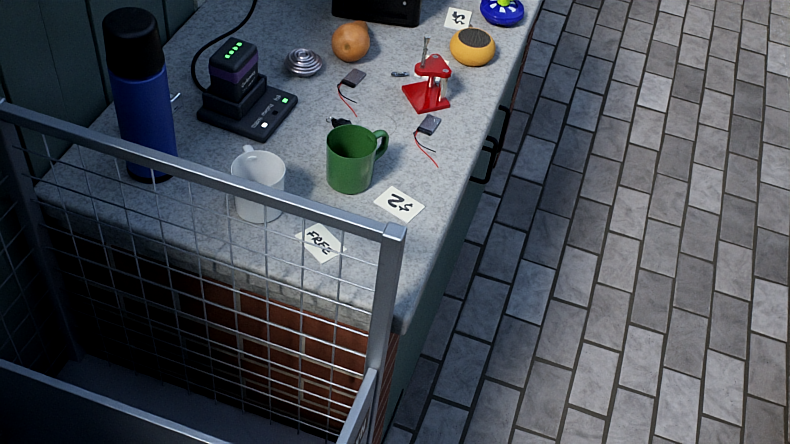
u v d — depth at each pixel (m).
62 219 1.238
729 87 2.925
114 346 1.518
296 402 1.448
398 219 1.260
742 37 3.144
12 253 1.252
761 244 2.440
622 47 3.019
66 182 1.238
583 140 2.659
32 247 1.243
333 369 1.332
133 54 1.077
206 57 1.463
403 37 1.563
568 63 2.917
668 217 2.470
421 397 1.986
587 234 2.391
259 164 1.230
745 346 2.188
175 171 1.016
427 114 1.415
